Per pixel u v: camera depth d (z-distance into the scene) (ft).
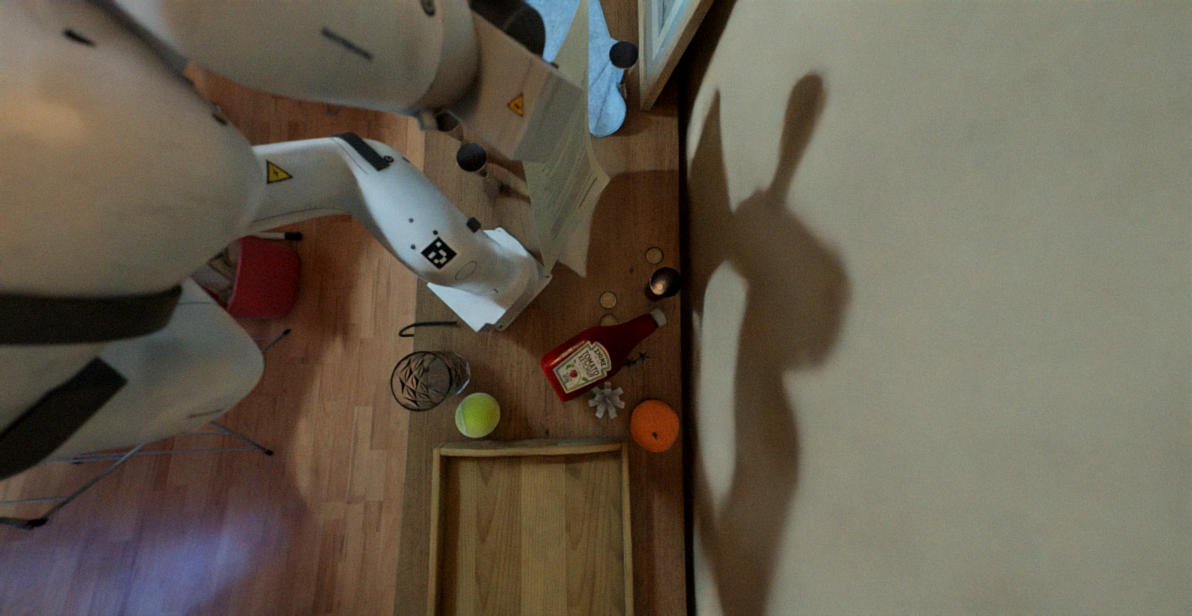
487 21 0.654
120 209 0.418
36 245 0.407
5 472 0.584
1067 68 0.431
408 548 1.886
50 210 0.396
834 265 0.796
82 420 0.603
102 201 0.408
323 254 4.511
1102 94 0.404
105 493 4.247
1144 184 0.375
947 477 0.549
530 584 1.840
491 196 2.065
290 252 4.378
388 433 4.295
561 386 1.771
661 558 1.878
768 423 1.095
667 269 1.696
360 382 4.354
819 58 0.868
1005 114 0.483
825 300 0.826
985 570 0.507
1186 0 0.366
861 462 0.716
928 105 0.585
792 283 0.965
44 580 4.171
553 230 1.701
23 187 0.382
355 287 4.469
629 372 1.972
